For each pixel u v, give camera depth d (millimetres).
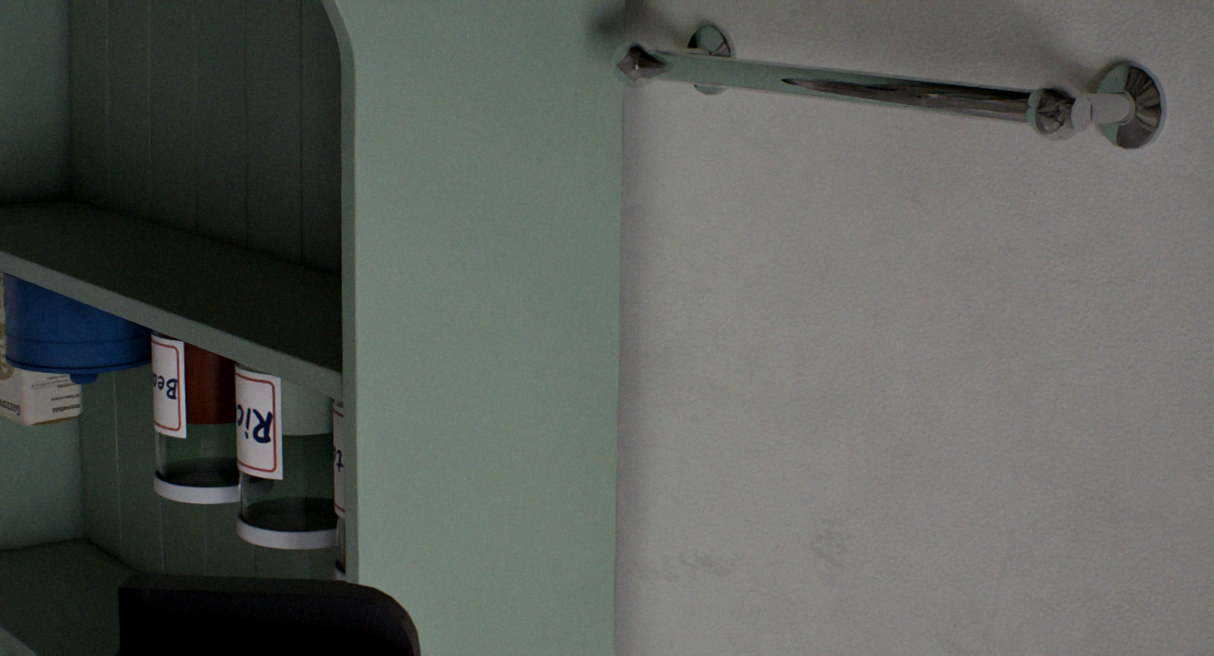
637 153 1365
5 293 1723
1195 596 1043
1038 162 1097
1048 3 1079
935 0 1142
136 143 1894
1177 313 1035
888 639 1228
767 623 1314
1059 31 1075
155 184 1870
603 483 1386
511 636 1360
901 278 1188
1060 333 1098
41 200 2010
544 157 1312
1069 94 994
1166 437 1049
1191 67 1010
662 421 1376
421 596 1310
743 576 1327
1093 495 1092
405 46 1236
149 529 1964
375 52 1224
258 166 1710
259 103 1697
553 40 1301
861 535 1237
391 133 1240
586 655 1402
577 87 1319
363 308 1249
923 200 1168
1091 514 1094
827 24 1212
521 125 1297
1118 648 1088
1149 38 1029
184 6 1789
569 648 1392
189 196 1817
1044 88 998
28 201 2002
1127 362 1064
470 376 1306
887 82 1086
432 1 1242
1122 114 1027
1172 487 1049
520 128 1297
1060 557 1114
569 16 1306
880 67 1182
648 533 1401
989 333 1139
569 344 1349
